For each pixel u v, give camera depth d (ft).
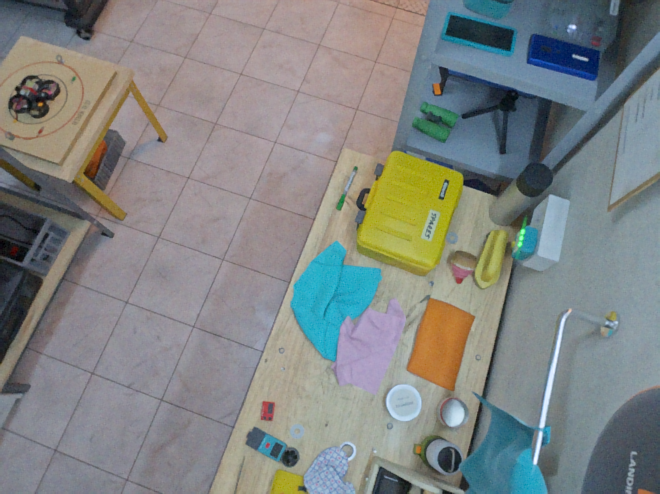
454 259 3.670
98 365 5.864
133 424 5.656
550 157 3.490
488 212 3.985
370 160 4.108
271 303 6.188
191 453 5.575
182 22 7.630
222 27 7.619
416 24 7.762
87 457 5.519
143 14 7.662
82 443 5.566
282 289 6.253
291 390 3.474
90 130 5.268
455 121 4.086
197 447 5.599
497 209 3.776
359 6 7.847
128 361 5.892
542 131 4.109
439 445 3.003
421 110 4.067
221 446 5.612
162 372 5.864
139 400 5.747
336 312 3.556
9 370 5.199
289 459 3.297
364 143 7.001
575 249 2.861
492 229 3.936
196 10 7.719
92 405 5.709
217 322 6.086
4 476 5.416
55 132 5.152
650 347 1.835
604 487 1.597
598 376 2.140
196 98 7.165
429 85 4.225
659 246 1.998
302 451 3.342
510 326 3.580
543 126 4.126
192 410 5.732
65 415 5.660
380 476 3.171
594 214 2.754
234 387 5.835
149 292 6.183
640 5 3.049
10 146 5.080
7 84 5.337
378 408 3.452
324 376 3.514
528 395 2.834
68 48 7.403
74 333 5.980
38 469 5.456
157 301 6.148
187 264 6.322
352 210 3.951
